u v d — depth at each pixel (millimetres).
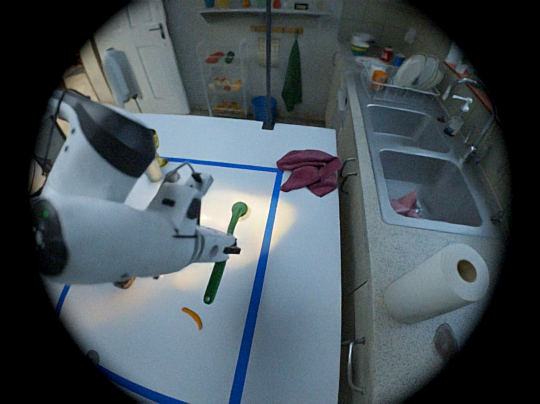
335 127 1661
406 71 1131
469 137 808
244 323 527
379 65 1191
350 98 1125
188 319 528
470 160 830
